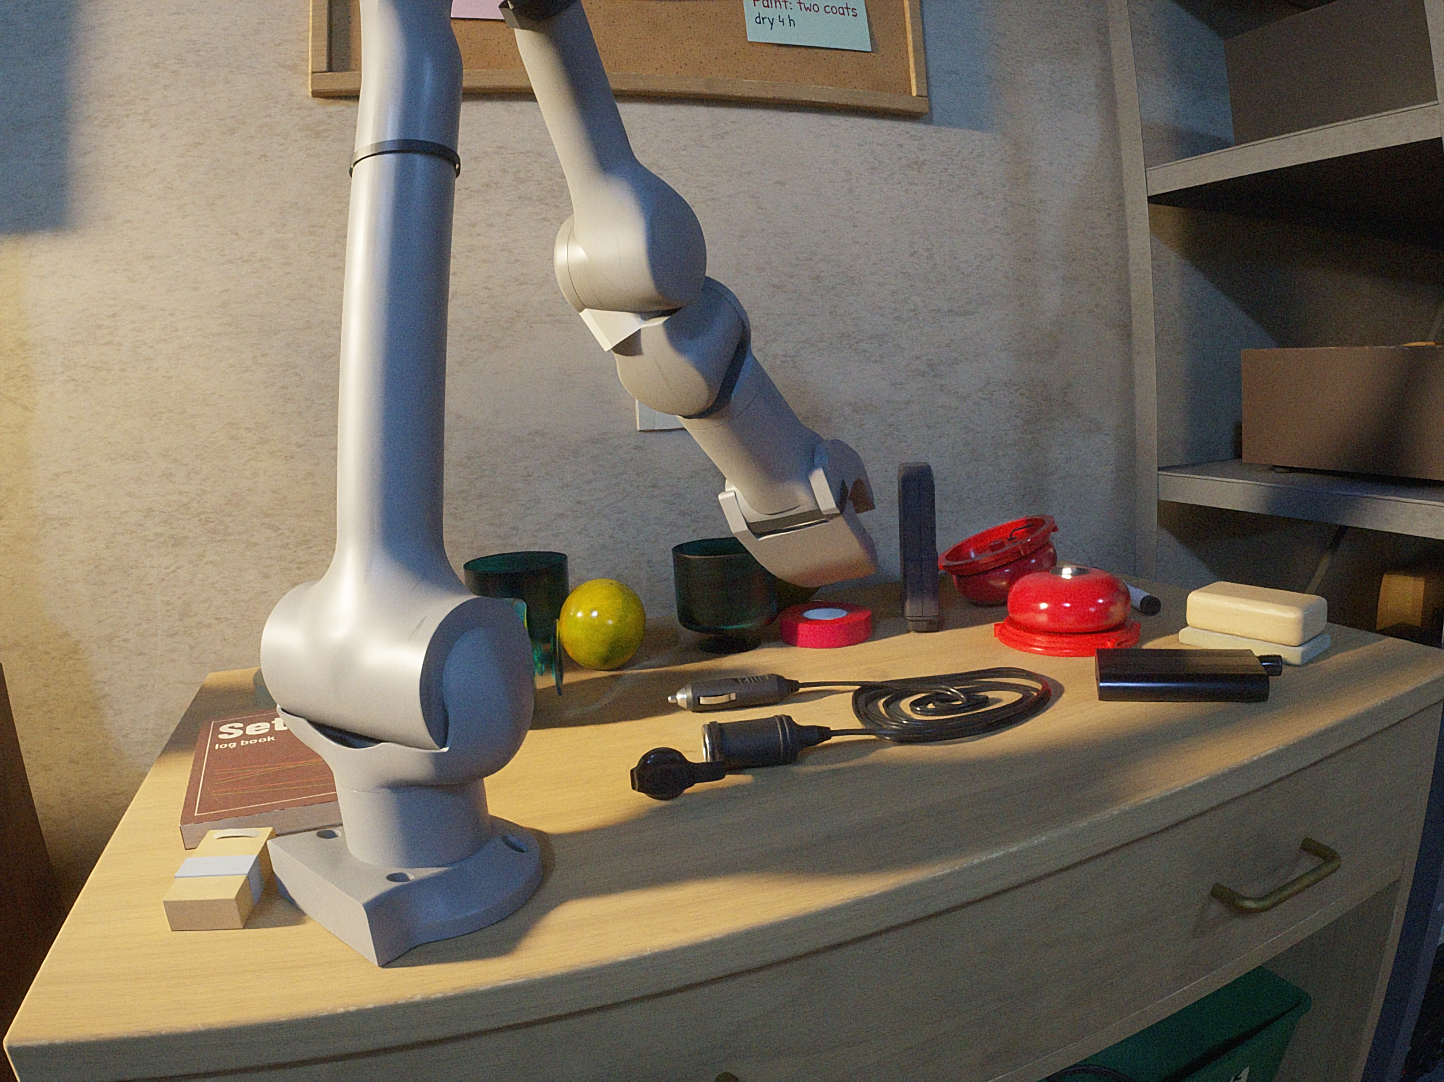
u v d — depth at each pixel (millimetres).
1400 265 1288
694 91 823
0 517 658
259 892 367
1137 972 460
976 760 493
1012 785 457
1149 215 1062
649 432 864
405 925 331
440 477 372
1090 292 1037
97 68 644
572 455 840
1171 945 469
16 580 668
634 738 559
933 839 408
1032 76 979
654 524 875
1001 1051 429
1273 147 812
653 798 467
